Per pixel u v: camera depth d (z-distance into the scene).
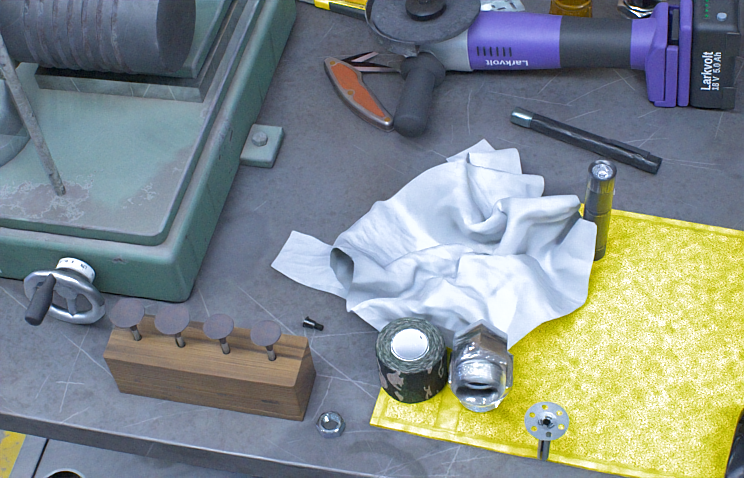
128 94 1.112
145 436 0.961
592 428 0.932
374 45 1.253
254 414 0.968
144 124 1.088
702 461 0.905
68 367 1.011
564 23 1.147
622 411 0.940
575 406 0.947
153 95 1.105
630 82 1.191
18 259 1.038
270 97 1.212
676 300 1.007
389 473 0.925
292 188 1.128
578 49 1.143
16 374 1.009
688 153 1.123
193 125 1.082
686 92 1.140
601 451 0.918
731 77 1.112
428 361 0.925
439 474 0.921
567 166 1.122
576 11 1.200
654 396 0.947
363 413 0.962
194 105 1.100
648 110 1.163
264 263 1.071
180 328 0.911
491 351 0.858
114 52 1.010
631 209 1.082
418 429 0.944
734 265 1.026
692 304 1.003
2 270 1.061
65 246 1.008
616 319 0.999
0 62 0.883
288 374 0.921
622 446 0.920
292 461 0.938
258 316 1.033
